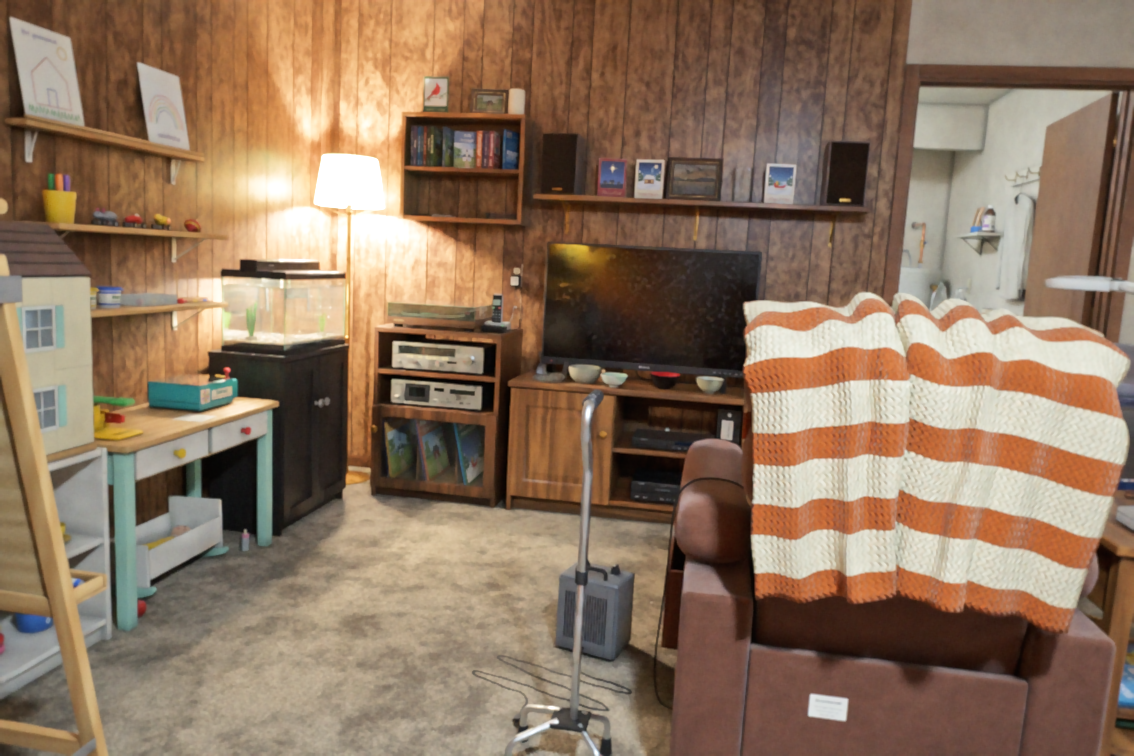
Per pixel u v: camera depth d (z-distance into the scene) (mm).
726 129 3796
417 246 4131
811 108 3719
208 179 3159
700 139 3822
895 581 1412
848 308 1549
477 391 3699
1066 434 1367
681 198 3739
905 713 1571
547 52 3897
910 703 1567
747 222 3831
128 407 2817
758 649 1611
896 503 1401
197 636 2367
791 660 1598
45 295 2024
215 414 2776
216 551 2959
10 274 1927
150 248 2866
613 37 3835
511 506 3745
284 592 2703
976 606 1409
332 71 4074
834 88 3691
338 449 3666
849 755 1601
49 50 2359
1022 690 1527
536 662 2325
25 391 1245
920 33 3605
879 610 1569
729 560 1749
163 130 2831
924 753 1575
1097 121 3749
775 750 1627
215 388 2869
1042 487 1389
